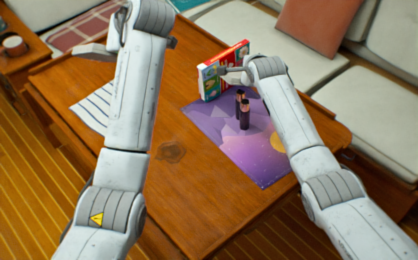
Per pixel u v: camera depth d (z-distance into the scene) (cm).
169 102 137.2
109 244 56.6
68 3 209.0
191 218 108.6
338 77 177.7
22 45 167.7
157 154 123.1
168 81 144.0
